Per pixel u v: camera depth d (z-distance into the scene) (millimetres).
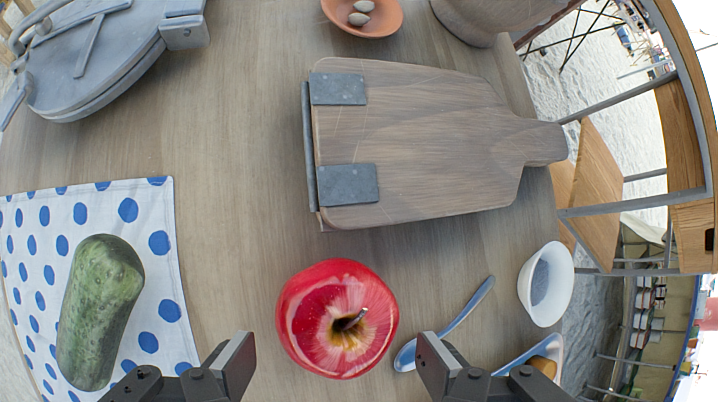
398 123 190
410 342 201
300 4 228
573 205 675
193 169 179
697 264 333
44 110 106
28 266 106
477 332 229
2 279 80
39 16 72
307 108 186
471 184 202
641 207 432
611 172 818
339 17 234
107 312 108
